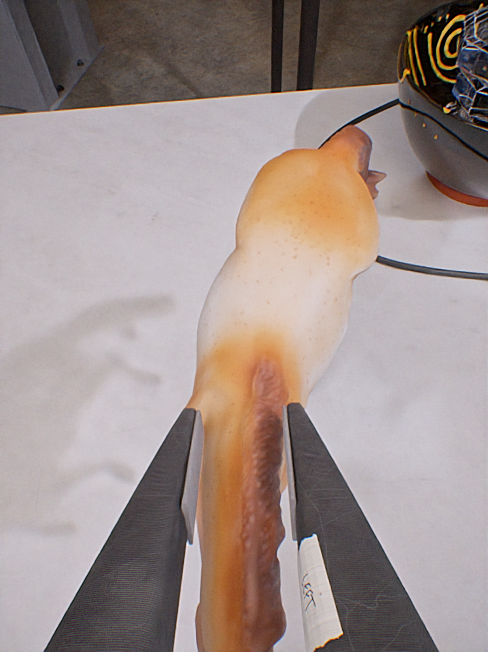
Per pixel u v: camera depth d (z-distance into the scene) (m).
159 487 0.113
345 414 0.397
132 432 0.396
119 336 0.441
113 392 0.414
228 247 0.486
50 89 1.782
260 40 1.996
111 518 0.364
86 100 1.845
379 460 0.378
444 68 0.512
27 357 0.434
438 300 0.448
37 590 0.343
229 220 0.504
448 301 0.447
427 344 0.426
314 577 0.091
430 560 0.343
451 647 0.318
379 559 0.093
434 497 0.364
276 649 0.321
